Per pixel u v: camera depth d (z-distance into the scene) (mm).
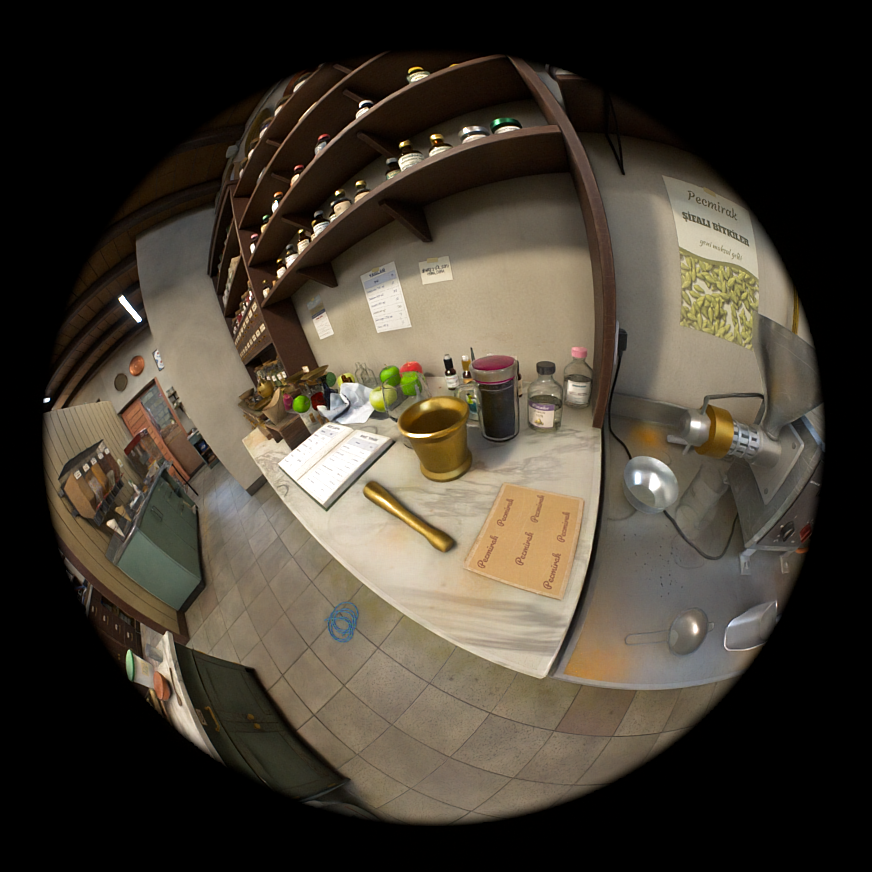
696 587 108
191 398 1205
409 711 422
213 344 1280
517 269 396
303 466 470
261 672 490
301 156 230
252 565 1153
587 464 303
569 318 405
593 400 379
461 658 620
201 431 1340
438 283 522
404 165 201
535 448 365
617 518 265
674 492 213
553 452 345
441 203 349
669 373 312
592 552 253
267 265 702
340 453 473
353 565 265
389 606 884
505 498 298
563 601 168
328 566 1121
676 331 250
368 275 604
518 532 251
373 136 162
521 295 435
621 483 310
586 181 108
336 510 357
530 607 176
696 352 233
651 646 93
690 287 166
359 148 204
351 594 959
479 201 311
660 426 370
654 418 383
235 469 1689
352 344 874
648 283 237
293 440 564
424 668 603
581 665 125
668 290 212
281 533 1395
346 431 552
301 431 584
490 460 371
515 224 320
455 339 616
